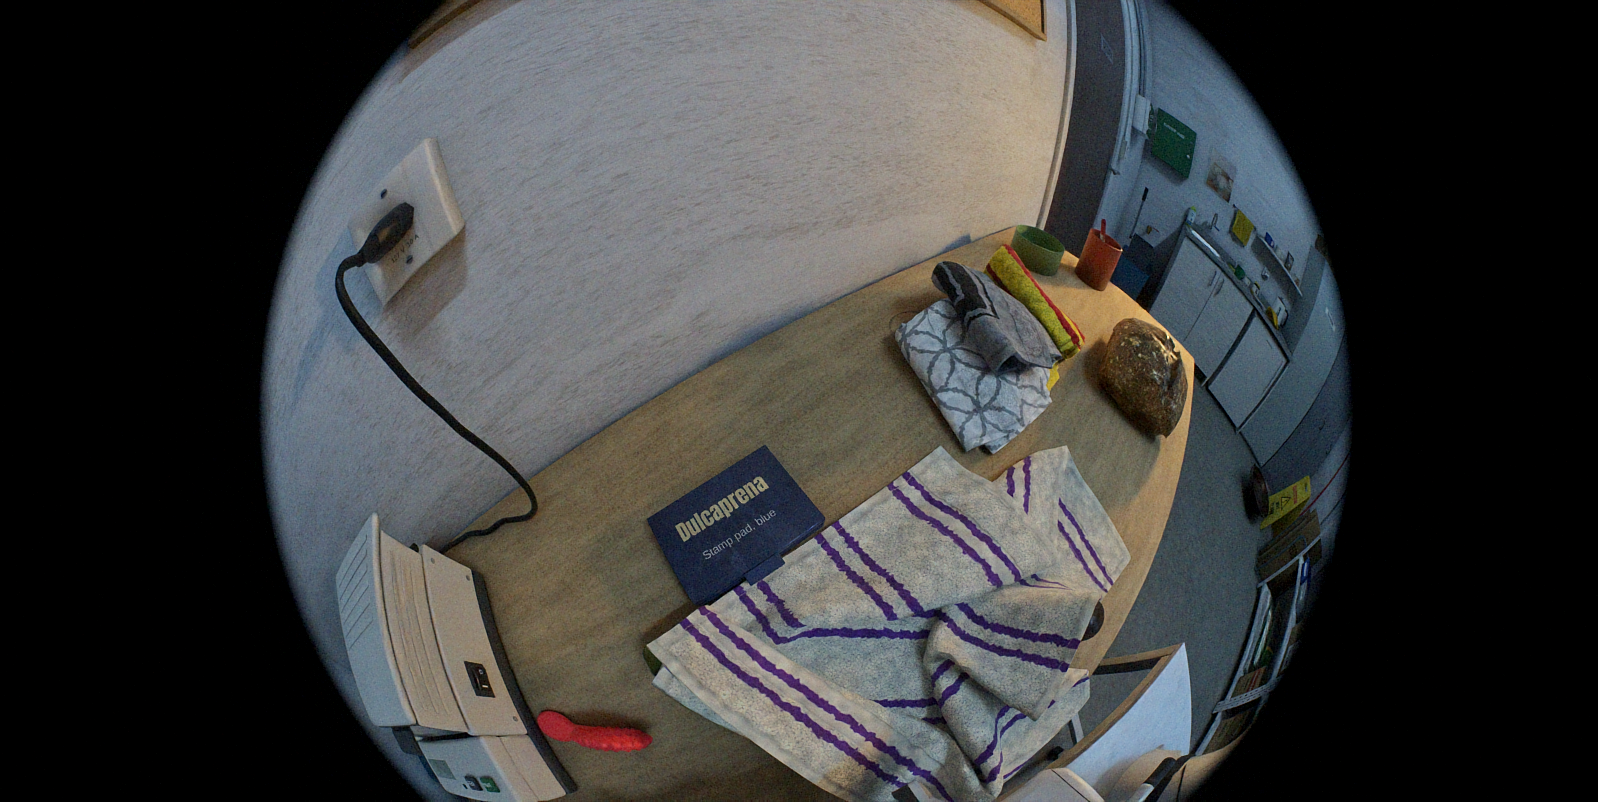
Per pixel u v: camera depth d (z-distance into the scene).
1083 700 0.146
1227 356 1.084
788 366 0.370
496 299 0.192
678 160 0.220
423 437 0.188
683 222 0.264
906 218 0.425
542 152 0.146
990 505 0.245
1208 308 1.100
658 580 0.245
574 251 0.218
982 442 0.290
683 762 0.153
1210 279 0.991
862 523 0.266
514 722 0.120
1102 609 0.145
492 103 0.087
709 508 0.263
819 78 0.221
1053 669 0.137
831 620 0.202
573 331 0.261
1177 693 0.167
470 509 0.268
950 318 0.341
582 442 0.342
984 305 0.311
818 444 0.314
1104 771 0.140
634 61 0.134
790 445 0.315
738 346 0.406
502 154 0.124
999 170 0.462
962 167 0.410
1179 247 1.166
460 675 0.104
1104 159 0.746
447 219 0.108
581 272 0.234
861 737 0.150
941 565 0.220
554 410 0.294
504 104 0.096
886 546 0.249
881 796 0.126
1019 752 0.134
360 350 0.096
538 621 0.211
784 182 0.292
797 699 0.166
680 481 0.297
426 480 0.205
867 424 0.324
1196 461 1.072
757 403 0.343
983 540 0.227
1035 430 0.310
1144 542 0.221
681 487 0.294
